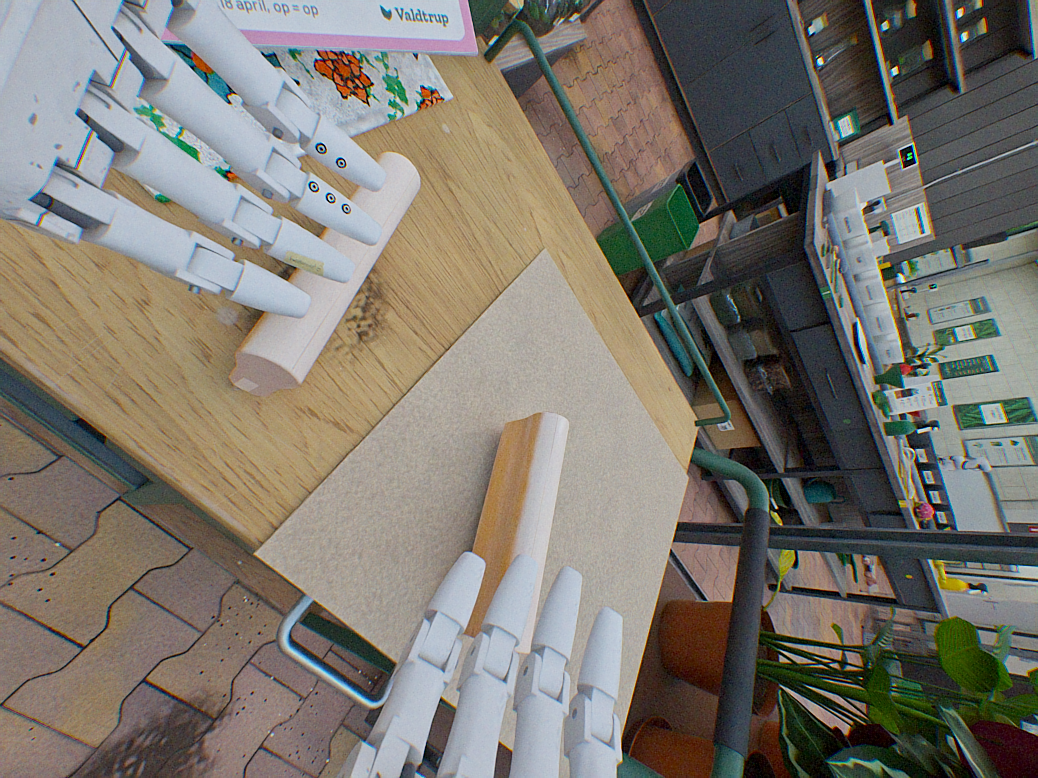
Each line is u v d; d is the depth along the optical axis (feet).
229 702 2.906
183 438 0.702
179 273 0.402
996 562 1.869
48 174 0.286
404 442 0.969
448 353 1.103
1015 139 10.379
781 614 10.414
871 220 12.521
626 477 1.577
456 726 0.379
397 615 0.885
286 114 0.463
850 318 6.137
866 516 7.447
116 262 0.685
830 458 9.040
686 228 7.143
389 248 1.048
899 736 1.937
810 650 11.396
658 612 2.927
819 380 6.149
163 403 0.693
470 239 1.250
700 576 7.901
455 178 1.253
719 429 7.892
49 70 0.265
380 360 0.976
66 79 0.277
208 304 0.761
